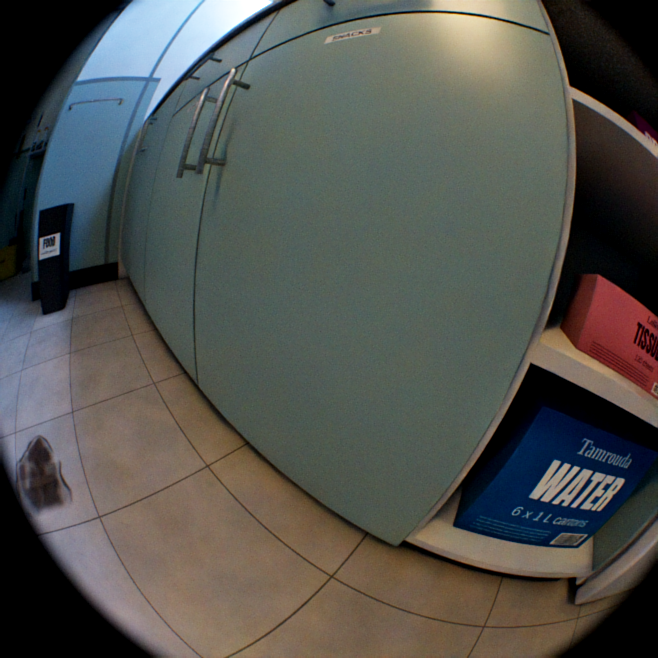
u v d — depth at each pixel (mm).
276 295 264
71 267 637
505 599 172
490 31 92
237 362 329
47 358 282
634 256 299
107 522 134
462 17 97
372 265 203
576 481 176
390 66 155
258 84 238
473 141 143
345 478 262
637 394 106
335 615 180
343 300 222
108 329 596
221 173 295
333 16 159
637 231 204
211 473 370
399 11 124
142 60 369
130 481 249
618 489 131
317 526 342
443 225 169
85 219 641
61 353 352
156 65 491
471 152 146
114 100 410
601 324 162
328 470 274
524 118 116
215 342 356
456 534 256
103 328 585
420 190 172
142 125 707
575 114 111
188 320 407
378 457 232
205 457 397
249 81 247
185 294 400
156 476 297
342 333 228
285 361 274
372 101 173
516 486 220
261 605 166
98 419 307
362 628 159
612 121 72
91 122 353
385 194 186
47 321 383
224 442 452
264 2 638
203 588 151
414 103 156
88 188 579
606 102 134
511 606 148
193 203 349
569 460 183
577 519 168
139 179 654
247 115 255
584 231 416
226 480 370
